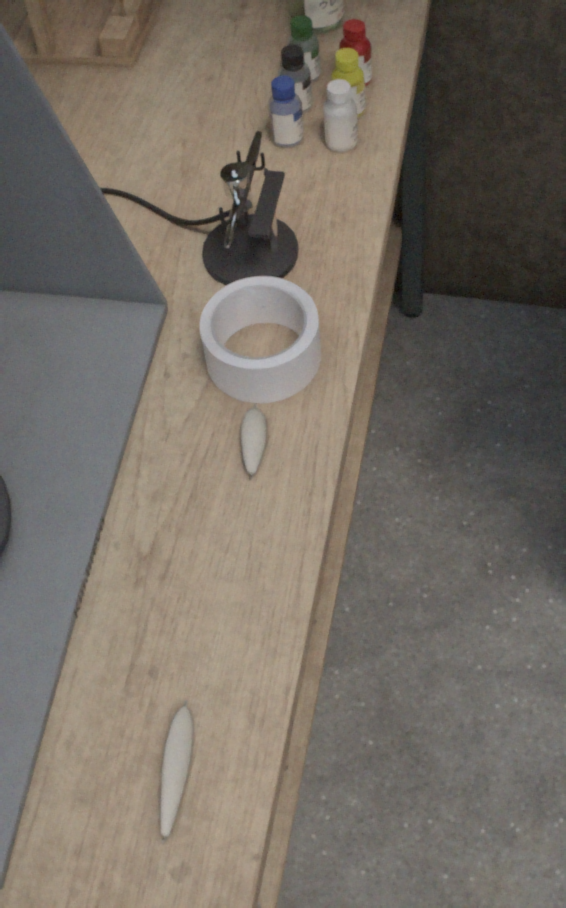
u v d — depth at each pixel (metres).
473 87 1.788
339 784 1.733
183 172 1.262
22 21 1.427
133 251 1.098
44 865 0.891
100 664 0.977
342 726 1.779
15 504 1.047
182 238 1.212
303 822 1.706
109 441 1.075
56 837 0.902
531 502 1.957
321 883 1.656
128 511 1.051
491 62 1.742
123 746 0.939
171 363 1.131
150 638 0.987
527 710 1.773
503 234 2.034
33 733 0.936
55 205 1.063
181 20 1.402
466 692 1.795
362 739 1.767
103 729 0.948
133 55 1.354
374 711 1.789
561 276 2.089
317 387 1.107
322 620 1.650
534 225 2.002
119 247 1.096
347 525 1.724
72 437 1.080
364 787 1.728
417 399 2.074
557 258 2.055
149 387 1.118
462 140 1.880
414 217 1.961
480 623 1.852
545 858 1.653
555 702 1.776
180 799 0.908
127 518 1.047
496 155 1.892
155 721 0.949
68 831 0.904
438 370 2.103
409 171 1.880
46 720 0.950
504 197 1.964
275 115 1.235
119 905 0.872
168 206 1.237
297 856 1.679
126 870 0.886
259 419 1.076
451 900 1.631
